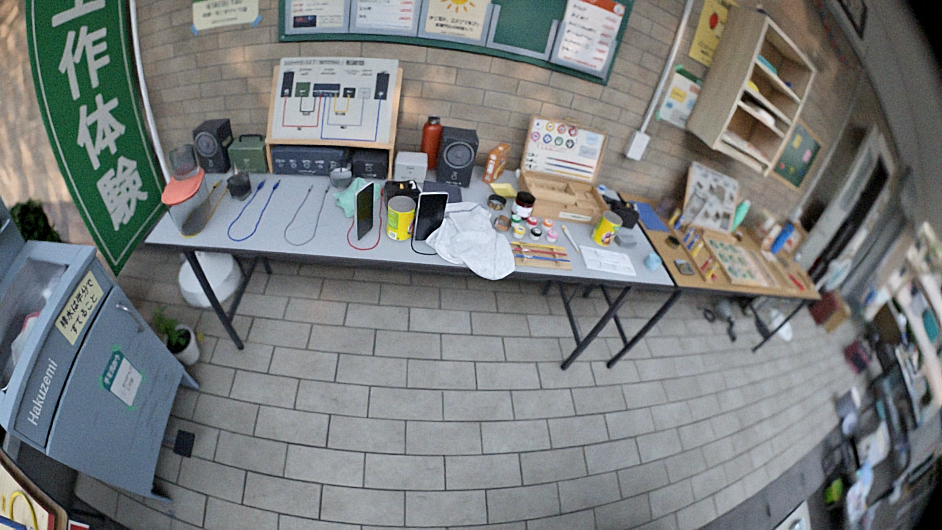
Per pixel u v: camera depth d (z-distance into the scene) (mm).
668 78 1007
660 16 821
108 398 575
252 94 1054
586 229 1130
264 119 1141
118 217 798
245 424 1104
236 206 950
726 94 873
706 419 1354
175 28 772
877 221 1379
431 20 904
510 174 1319
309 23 875
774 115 927
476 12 883
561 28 896
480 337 1588
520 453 1206
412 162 1110
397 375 1388
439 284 1788
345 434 1170
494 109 1171
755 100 961
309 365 1348
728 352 1712
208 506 830
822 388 1514
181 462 913
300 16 850
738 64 767
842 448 873
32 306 472
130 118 749
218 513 824
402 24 911
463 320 1645
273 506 909
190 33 809
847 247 1715
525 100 1140
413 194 985
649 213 1307
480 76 1074
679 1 753
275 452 1058
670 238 1192
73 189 555
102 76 540
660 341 1713
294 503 938
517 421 1307
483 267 888
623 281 969
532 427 1293
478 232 933
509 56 1003
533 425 1299
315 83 969
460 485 1091
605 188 1343
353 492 1015
